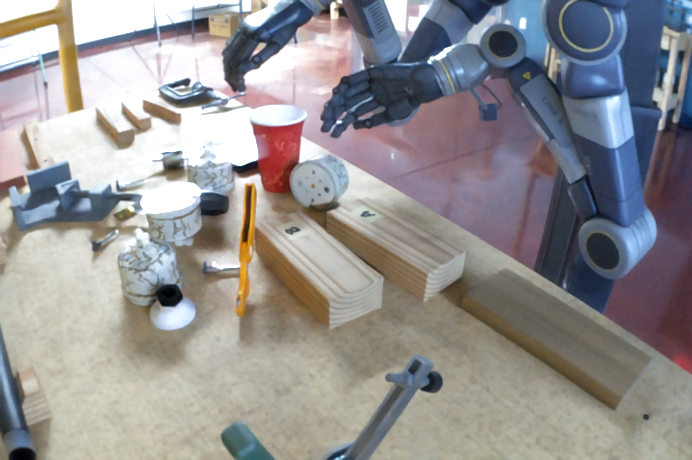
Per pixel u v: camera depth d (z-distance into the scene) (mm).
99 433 412
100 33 5791
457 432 426
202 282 593
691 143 3580
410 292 581
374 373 484
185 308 535
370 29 844
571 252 934
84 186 788
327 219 654
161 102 1059
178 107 1085
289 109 760
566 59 563
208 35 5959
